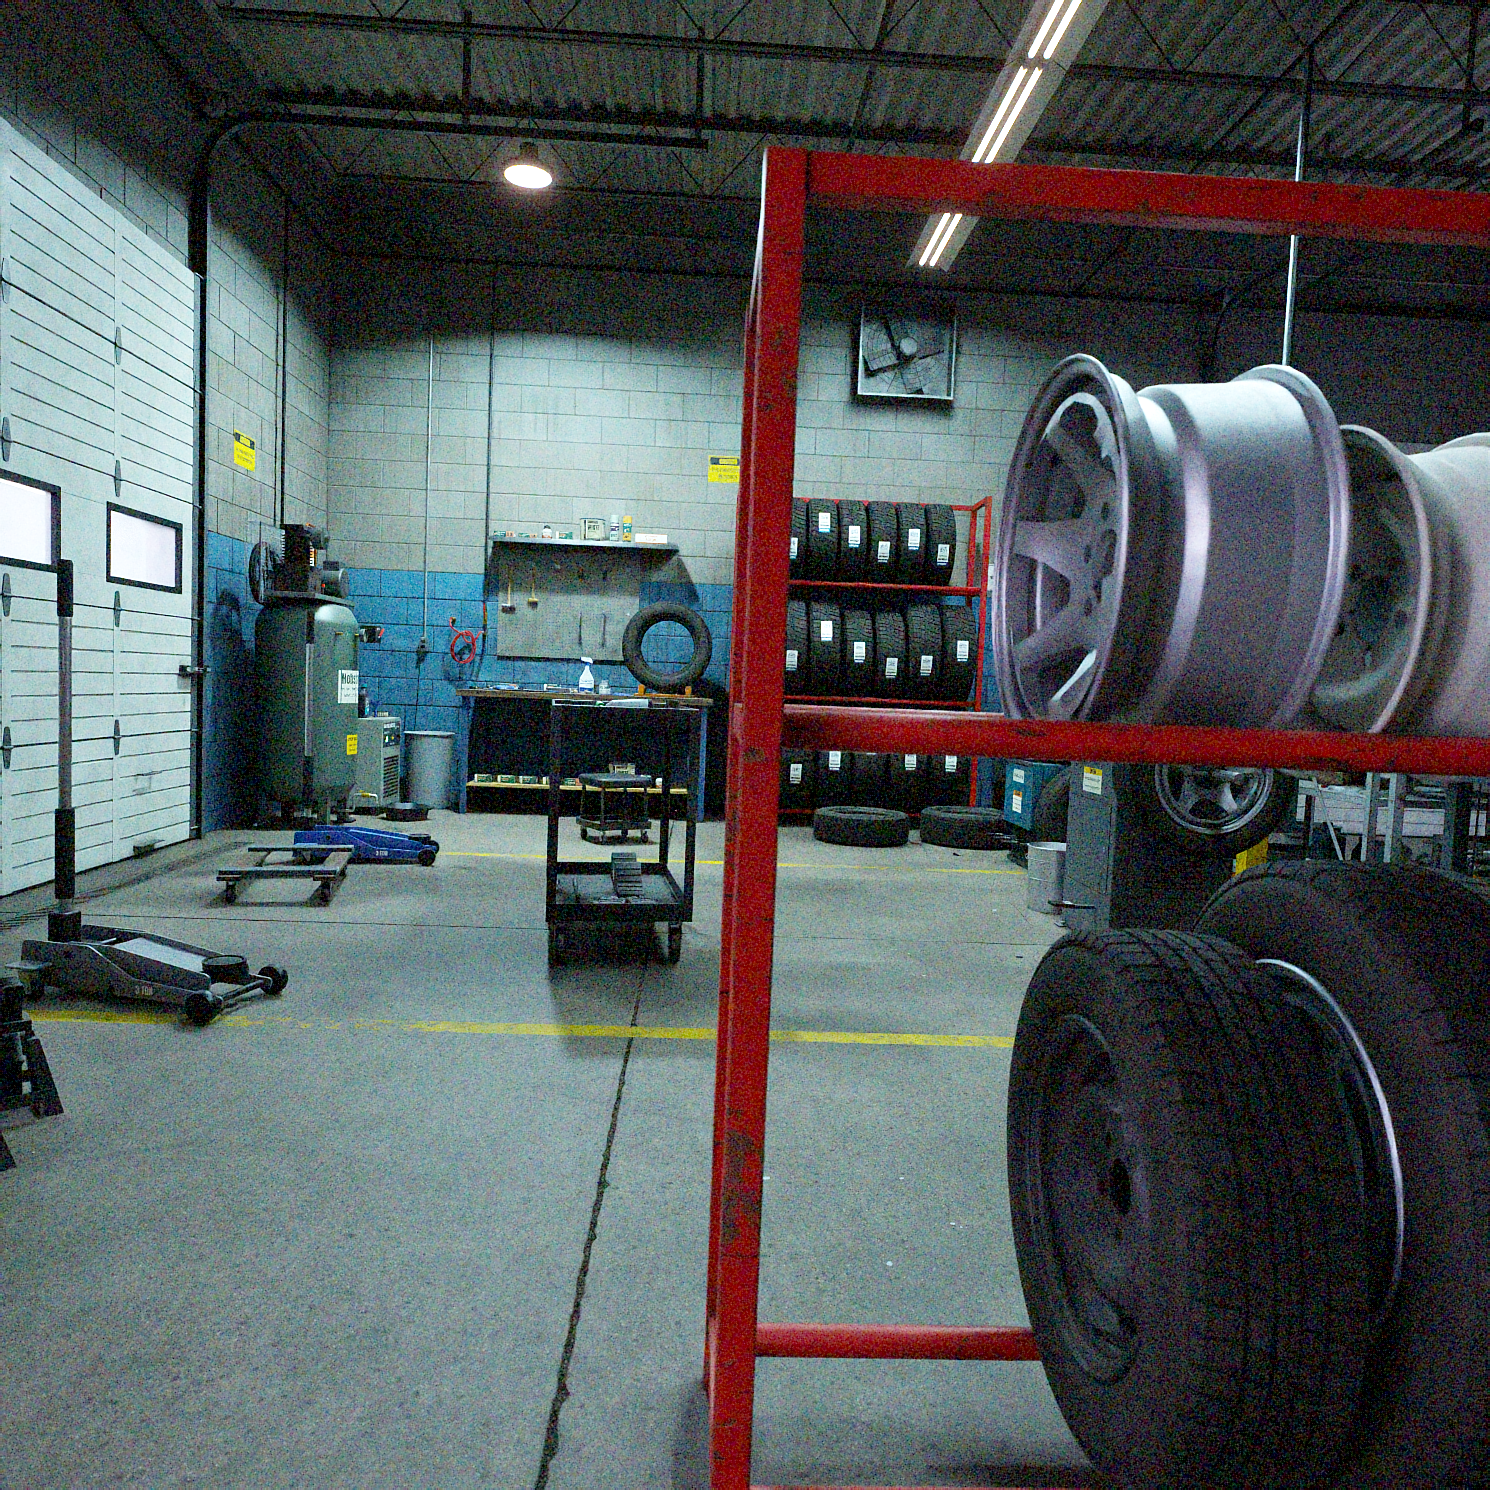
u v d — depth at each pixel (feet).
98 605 16.205
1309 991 4.397
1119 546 3.513
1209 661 3.607
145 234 17.474
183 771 19.086
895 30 19.126
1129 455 3.400
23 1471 4.271
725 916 4.780
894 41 19.415
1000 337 26.663
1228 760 3.651
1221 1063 3.564
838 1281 5.881
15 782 14.395
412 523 26.383
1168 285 26.745
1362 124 21.567
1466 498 3.733
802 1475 4.423
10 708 14.225
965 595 26.094
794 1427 4.708
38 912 13.612
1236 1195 3.341
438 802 25.416
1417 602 3.784
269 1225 6.222
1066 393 4.203
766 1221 6.507
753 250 26.287
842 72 20.288
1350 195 3.366
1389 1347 3.551
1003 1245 6.339
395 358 26.114
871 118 22.054
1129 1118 4.091
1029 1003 4.893
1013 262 26.556
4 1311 5.305
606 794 27.009
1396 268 26.948
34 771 14.798
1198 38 18.996
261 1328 5.254
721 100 21.658
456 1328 5.318
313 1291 5.583
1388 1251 3.791
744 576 4.686
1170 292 26.759
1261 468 3.505
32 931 12.620
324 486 26.058
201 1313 5.355
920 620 24.710
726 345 26.410
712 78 20.697
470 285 26.071
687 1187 6.903
